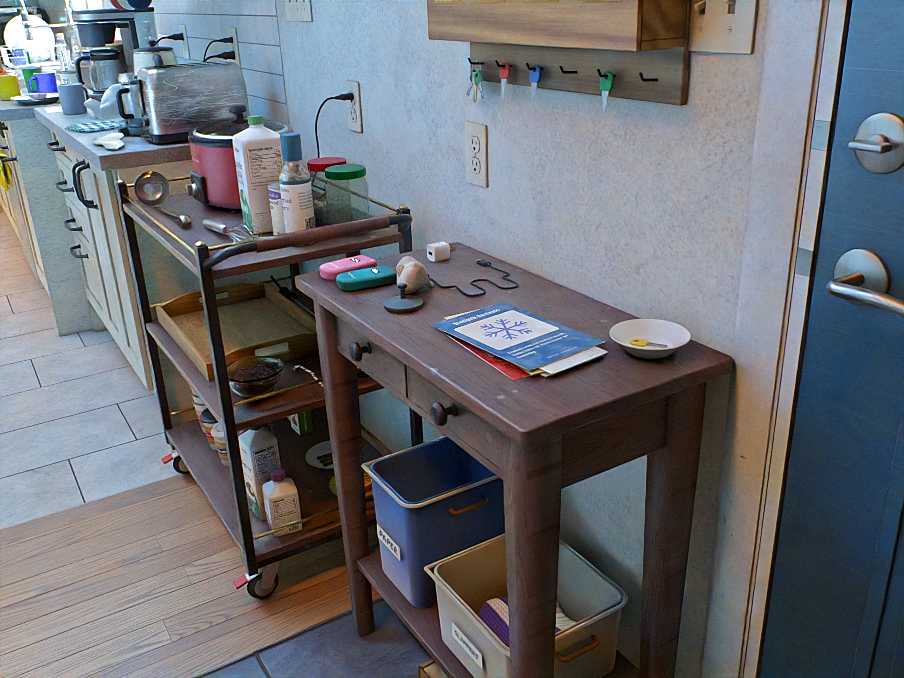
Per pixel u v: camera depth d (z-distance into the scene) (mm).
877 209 914
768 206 1021
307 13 2048
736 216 1076
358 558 1707
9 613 1895
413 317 1298
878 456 984
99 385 2997
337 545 2081
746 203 1057
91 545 2120
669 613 1279
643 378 1070
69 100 2855
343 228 1596
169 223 1913
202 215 1971
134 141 2296
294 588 1938
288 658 1736
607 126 1242
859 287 890
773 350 1068
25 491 2366
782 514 1131
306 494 2037
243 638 1794
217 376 1641
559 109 1327
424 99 1677
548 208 1411
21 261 4470
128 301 2501
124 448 2571
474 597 1514
